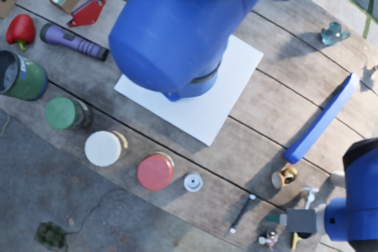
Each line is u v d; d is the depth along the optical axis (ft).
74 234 4.390
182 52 0.656
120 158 1.885
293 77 1.947
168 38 0.628
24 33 1.730
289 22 1.970
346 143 1.933
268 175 1.905
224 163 1.902
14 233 4.347
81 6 1.660
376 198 0.829
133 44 0.630
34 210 4.389
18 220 4.366
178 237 4.438
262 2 1.972
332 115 1.825
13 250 4.323
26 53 1.906
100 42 1.924
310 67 1.955
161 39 0.626
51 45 1.914
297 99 1.939
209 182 1.892
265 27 1.962
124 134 1.894
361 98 1.956
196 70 0.742
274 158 1.912
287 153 1.862
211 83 1.801
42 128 1.880
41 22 1.921
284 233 1.885
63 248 4.368
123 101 1.906
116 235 4.412
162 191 1.881
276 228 1.886
